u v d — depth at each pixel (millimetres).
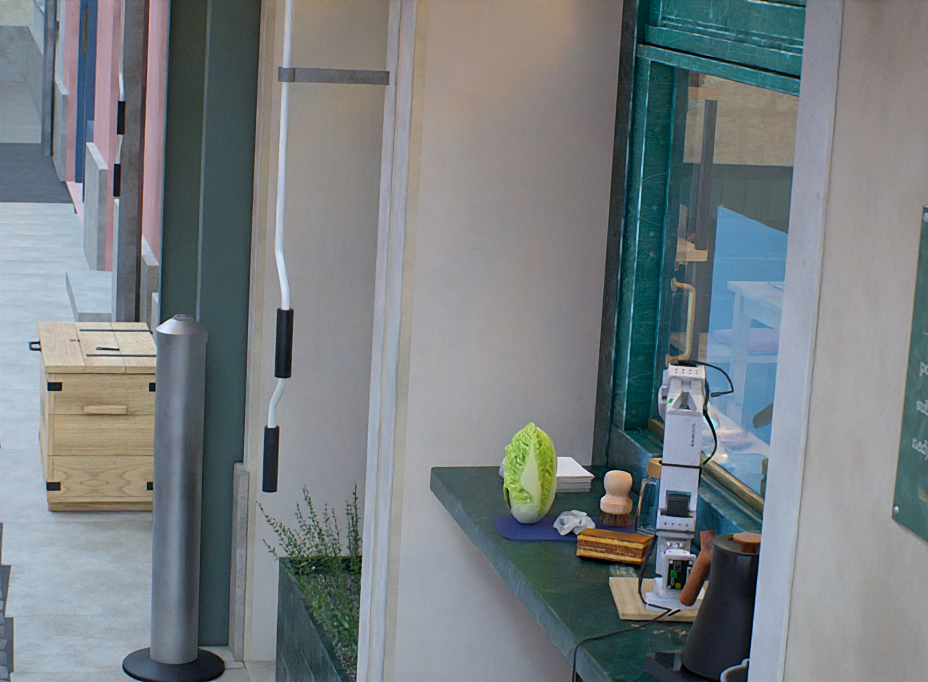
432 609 3661
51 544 6317
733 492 3143
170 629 5268
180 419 5163
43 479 7029
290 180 5203
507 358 3602
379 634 3663
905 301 1660
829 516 1802
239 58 5231
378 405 3699
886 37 1697
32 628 5567
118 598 5862
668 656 2597
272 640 5434
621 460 3521
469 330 3575
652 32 3416
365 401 5366
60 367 6529
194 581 5276
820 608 1817
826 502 1809
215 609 5506
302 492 5373
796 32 2843
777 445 1901
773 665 1902
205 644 5519
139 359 6677
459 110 3494
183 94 6278
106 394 6592
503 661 3714
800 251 1854
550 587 2918
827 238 1813
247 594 5393
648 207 3461
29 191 14056
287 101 3585
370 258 5293
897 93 1676
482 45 3481
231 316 5359
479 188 3529
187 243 6373
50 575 6021
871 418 1721
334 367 5328
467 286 3558
